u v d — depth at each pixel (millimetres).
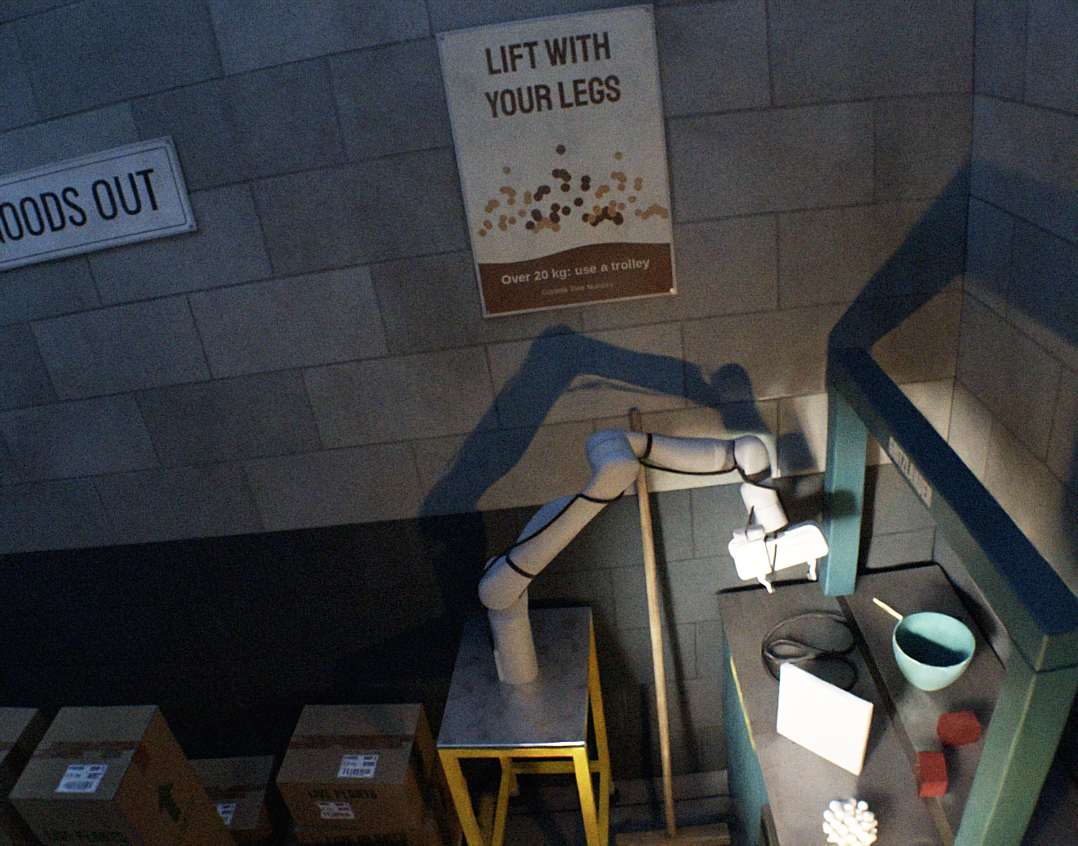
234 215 1718
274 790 2332
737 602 2052
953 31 1496
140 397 1931
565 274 1757
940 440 1365
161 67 1569
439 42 1538
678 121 1609
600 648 2269
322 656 2312
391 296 1800
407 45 1551
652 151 1629
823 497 2020
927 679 1613
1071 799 1359
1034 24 1281
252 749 2525
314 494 2049
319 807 2044
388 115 1616
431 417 1938
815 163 1638
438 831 2111
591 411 1922
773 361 1851
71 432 1983
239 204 1706
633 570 2137
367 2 1512
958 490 1226
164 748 1721
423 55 1560
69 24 1524
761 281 1763
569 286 1770
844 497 1866
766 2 1492
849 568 1963
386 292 1796
